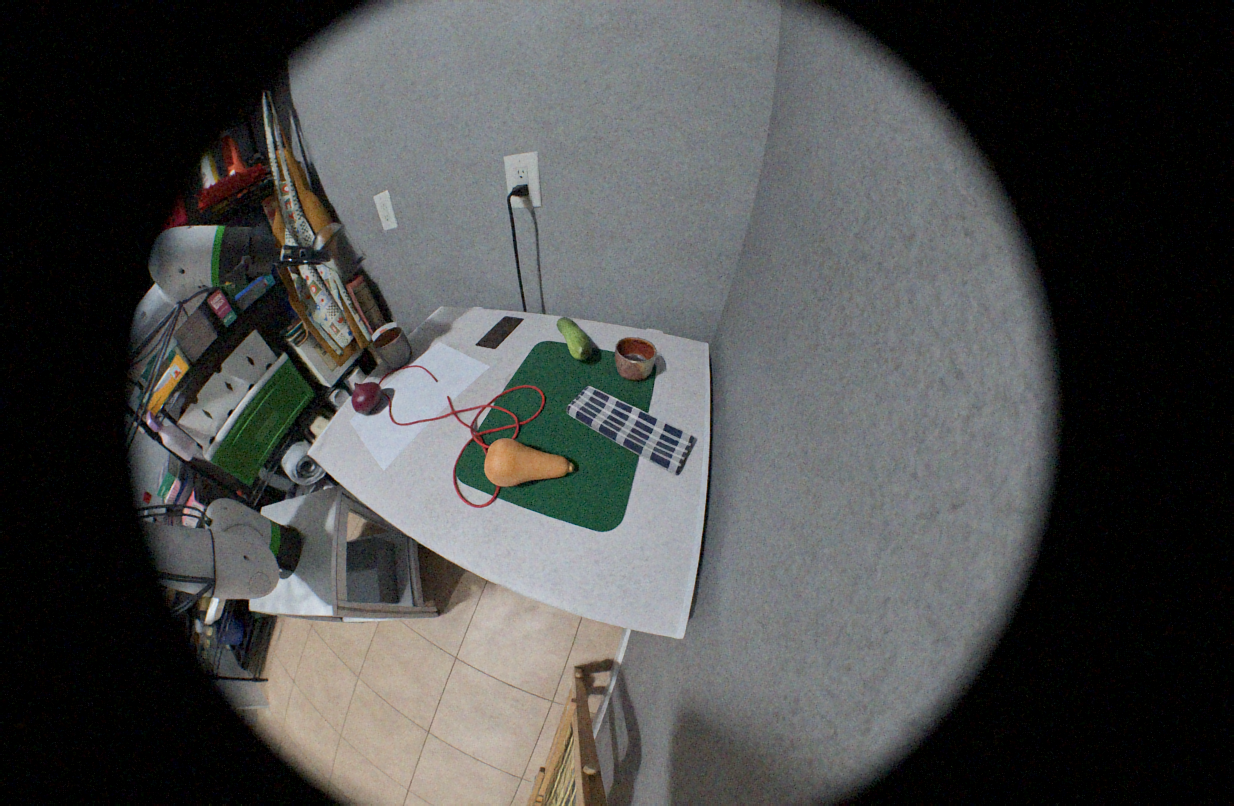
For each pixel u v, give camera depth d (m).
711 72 0.193
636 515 0.335
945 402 0.054
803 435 0.186
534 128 0.350
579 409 0.419
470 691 0.533
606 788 0.169
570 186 0.447
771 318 0.290
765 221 0.311
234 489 0.501
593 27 0.157
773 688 0.094
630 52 0.195
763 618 0.151
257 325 0.570
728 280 0.514
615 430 0.396
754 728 0.081
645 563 0.294
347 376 0.930
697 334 0.652
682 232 0.467
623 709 0.352
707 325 0.622
